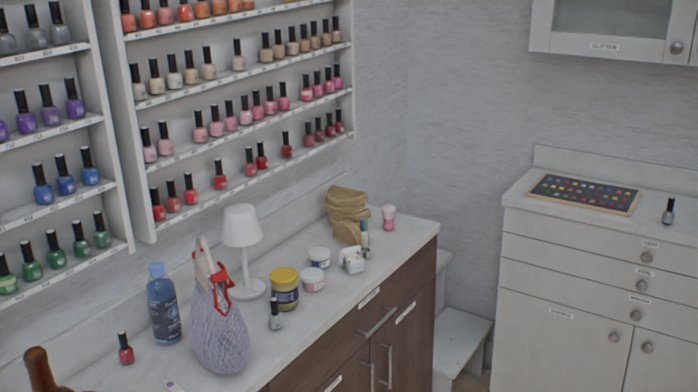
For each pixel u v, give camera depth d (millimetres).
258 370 1300
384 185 2305
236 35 1498
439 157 2332
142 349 1373
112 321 1356
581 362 1960
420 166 2392
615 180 1979
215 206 1578
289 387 1396
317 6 1736
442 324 2406
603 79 1910
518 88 2069
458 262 2451
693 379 1775
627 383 1897
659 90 1833
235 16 1399
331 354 1525
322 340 1475
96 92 1157
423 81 2257
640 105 1876
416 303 1900
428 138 2329
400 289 1783
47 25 1104
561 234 1847
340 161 2022
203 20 1324
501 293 2037
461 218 2372
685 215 1752
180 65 1375
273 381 1338
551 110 2034
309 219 1909
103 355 1354
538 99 2045
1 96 1062
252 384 1265
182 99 1399
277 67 1648
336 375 1569
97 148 1220
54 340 1245
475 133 2215
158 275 1326
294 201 1835
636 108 1886
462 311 2483
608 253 1786
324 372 1515
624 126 1924
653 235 1692
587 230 1797
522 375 2105
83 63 1148
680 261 1681
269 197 1753
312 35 1697
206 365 1273
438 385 2227
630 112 1899
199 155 1478
